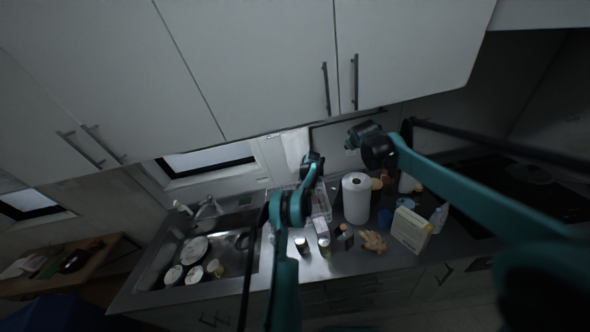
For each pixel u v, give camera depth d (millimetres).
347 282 879
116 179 1173
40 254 1392
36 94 533
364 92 594
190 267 1190
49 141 625
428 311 1233
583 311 110
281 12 456
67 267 1224
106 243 1436
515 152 208
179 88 549
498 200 195
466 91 966
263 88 565
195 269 1127
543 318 113
